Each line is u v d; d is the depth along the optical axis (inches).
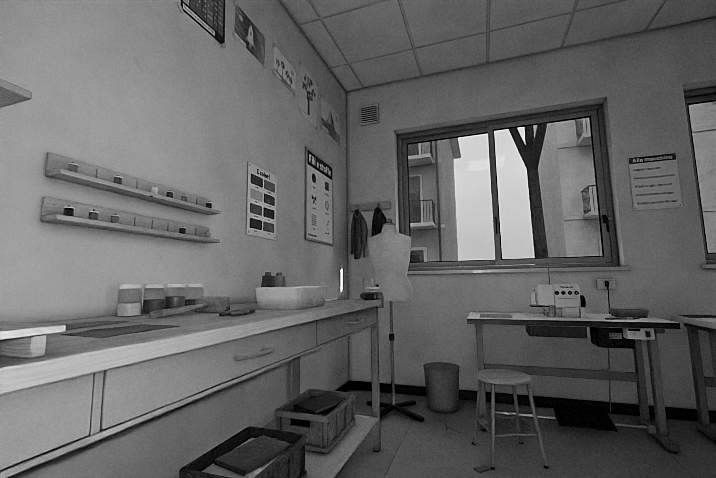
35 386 19.98
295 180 102.60
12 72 40.74
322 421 66.96
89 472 46.25
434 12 104.60
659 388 86.71
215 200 71.02
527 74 124.40
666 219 106.56
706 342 100.35
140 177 55.50
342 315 66.31
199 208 62.91
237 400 74.08
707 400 98.92
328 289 120.37
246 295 78.70
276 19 97.25
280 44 98.58
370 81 140.19
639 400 96.46
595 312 109.97
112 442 49.25
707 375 99.50
